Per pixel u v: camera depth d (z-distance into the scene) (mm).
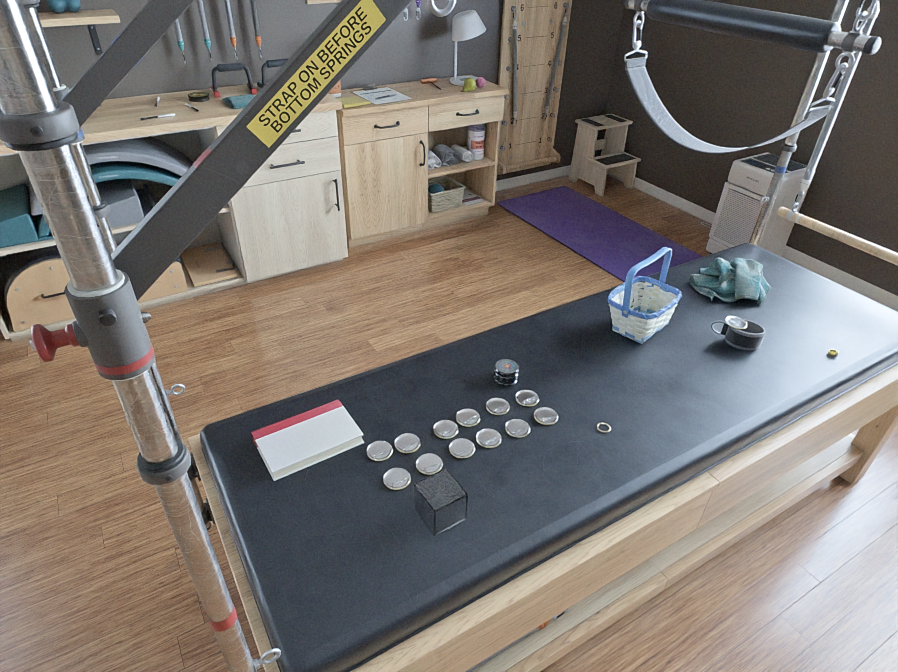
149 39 917
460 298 3066
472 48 3564
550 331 1724
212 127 2608
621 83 4166
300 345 2717
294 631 1004
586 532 1223
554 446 1359
